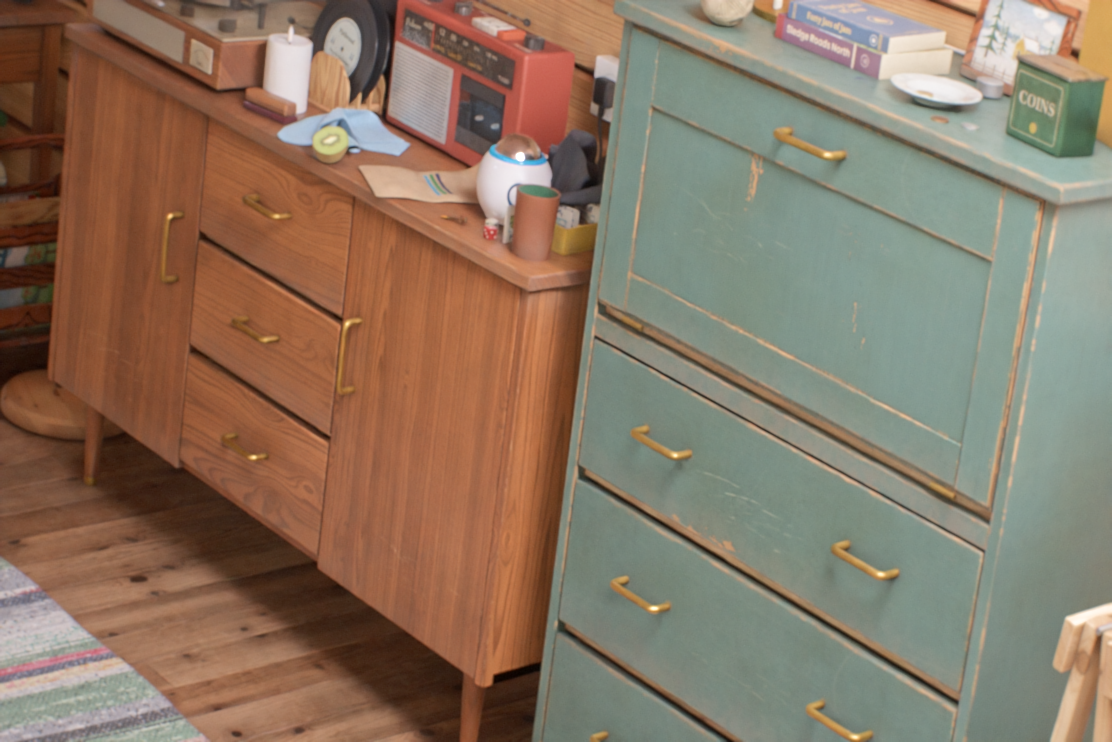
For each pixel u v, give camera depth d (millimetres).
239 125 4556
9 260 5436
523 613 4259
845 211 3626
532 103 4393
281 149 4475
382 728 4448
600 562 4053
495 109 4465
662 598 3961
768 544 3791
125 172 4846
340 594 4879
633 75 3896
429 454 4282
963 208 3471
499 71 4411
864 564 3616
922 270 3536
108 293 4925
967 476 3509
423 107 4571
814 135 3648
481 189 4238
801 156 3670
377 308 4345
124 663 4498
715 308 3824
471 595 4238
